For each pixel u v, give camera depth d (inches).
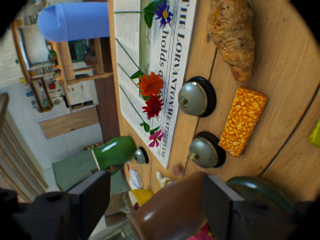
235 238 2.02
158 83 14.80
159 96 15.36
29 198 132.63
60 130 208.26
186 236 10.76
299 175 7.55
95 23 71.48
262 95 8.04
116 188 187.90
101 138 258.83
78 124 220.41
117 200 103.01
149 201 12.18
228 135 10.40
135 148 29.12
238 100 9.03
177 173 17.15
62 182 186.52
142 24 15.35
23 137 180.89
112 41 23.72
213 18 7.34
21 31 124.19
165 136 18.53
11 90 147.93
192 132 14.39
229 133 10.28
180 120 15.37
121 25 19.22
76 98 176.97
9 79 129.48
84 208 2.25
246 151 10.20
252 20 7.36
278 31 6.54
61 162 209.92
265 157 9.13
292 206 6.73
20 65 126.15
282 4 5.85
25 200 119.31
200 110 11.22
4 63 119.65
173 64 13.38
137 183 34.39
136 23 16.22
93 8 68.95
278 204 7.01
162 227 10.29
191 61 11.87
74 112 207.40
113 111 149.27
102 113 197.83
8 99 145.13
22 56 126.90
